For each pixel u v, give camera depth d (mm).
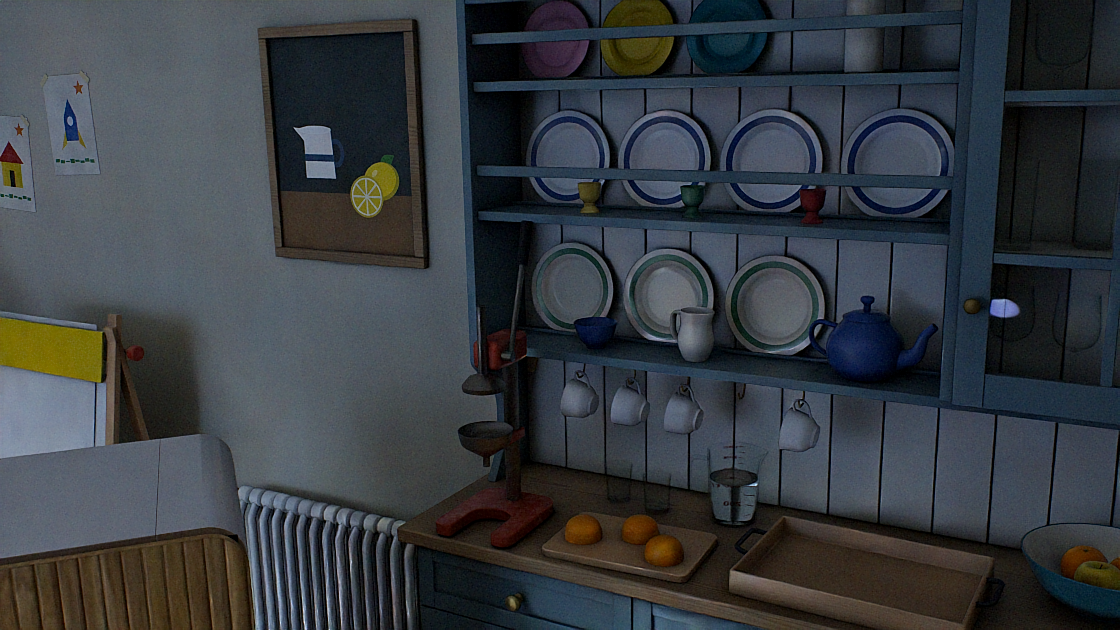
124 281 3180
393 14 2504
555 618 2051
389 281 2674
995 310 1934
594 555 1976
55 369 2928
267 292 2894
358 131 2611
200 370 3093
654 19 2137
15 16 3182
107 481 1881
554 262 2360
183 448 2048
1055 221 1855
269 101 2722
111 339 2829
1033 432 1944
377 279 2692
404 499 2799
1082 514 1931
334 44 2593
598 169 2070
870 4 1806
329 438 2890
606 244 2303
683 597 1853
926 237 1790
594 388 2392
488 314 2305
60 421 2952
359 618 2794
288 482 3005
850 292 2059
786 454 2194
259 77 2751
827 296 2084
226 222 2917
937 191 1914
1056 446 1930
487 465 2103
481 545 2066
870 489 2120
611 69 2177
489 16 2204
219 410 3087
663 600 1875
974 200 1702
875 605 1713
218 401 3081
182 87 2896
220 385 3063
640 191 2202
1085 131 1804
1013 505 1988
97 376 2842
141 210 3079
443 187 2533
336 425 2867
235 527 1727
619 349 2207
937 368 2006
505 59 2273
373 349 2746
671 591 1866
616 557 1966
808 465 2175
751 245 2140
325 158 2681
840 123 2004
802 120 2023
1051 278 1877
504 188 2316
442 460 2707
